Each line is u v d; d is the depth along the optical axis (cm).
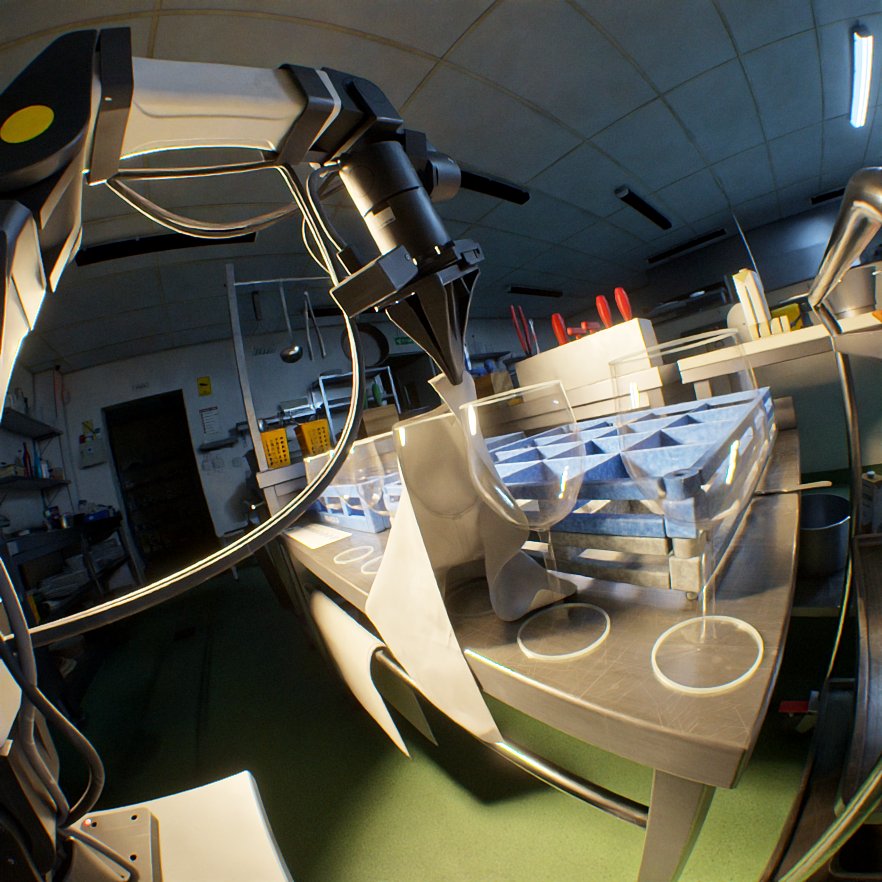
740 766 8.3
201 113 12.5
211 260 208.3
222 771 70.0
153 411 500.4
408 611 30.4
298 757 80.3
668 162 204.8
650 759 12.3
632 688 15.4
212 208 158.6
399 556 32.9
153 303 222.3
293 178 21.4
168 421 536.8
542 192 243.7
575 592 28.2
